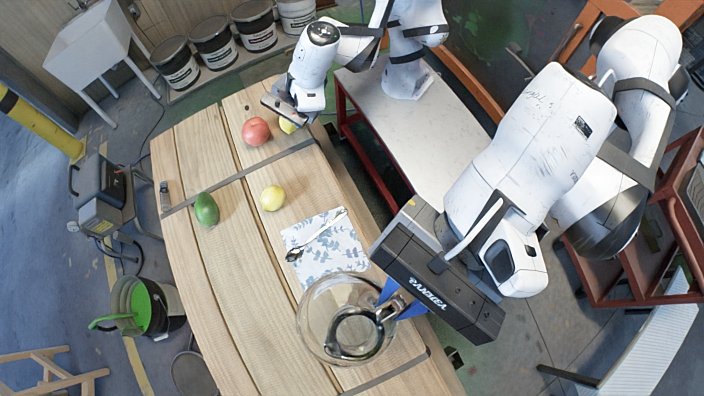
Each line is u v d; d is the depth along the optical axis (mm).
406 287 207
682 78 208
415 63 844
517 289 165
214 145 792
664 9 307
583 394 695
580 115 142
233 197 731
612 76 206
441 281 193
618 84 212
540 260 195
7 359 659
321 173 750
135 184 1529
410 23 671
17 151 1765
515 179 184
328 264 667
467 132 946
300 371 576
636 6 926
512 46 982
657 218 850
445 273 199
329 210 715
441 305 192
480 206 204
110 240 1393
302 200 725
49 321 1157
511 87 1181
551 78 157
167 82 1796
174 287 1261
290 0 1786
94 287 1277
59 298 1228
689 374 868
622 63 203
